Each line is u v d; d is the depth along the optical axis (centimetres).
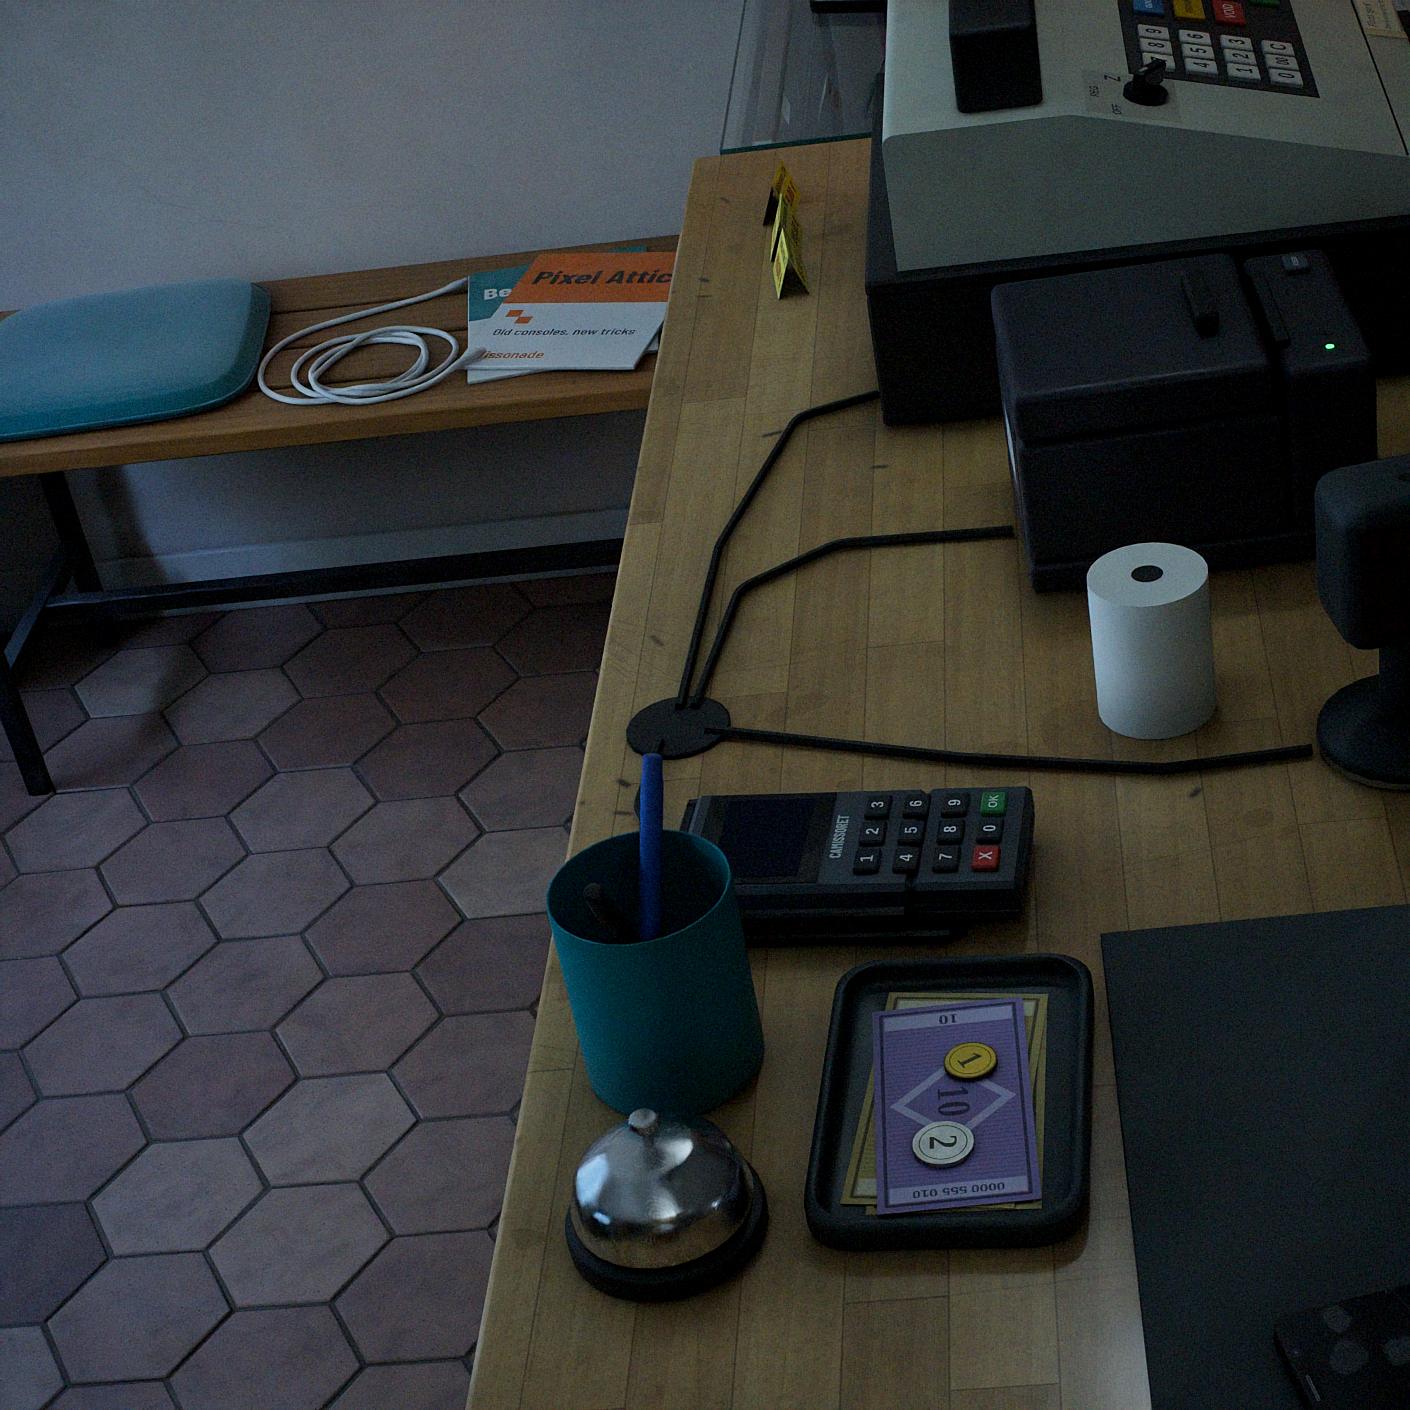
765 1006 122.4
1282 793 130.0
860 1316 106.1
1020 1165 110.8
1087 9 169.1
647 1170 107.6
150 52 308.9
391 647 338.3
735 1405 103.2
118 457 292.3
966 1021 118.6
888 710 140.6
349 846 304.1
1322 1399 97.8
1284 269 149.2
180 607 324.8
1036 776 134.0
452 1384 235.1
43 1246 256.9
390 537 343.9
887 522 156.5
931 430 164.9
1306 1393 98.2
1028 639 144.3
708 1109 116.8
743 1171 109.4
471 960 283.8
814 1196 109.6
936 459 161.8
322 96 311.2
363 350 301.9
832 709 141.4
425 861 299.6
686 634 149.5
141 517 345.0
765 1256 109.5
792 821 128.3
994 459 160.8
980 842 124.9
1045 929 124.1
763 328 179.7
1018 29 153.6
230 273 324.6
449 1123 263.2
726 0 302.8
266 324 308.4
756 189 199.0
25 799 321.3
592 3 303.6
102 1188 262.9
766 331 179.3
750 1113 116.6
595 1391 104.8
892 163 156.6
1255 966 119.5
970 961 120.6
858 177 198.2
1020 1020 118.1
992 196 157.6
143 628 350.8
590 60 307.5
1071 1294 105.5
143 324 308.1
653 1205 106.9
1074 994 119.2
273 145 314.9
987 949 123.5
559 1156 116.1
